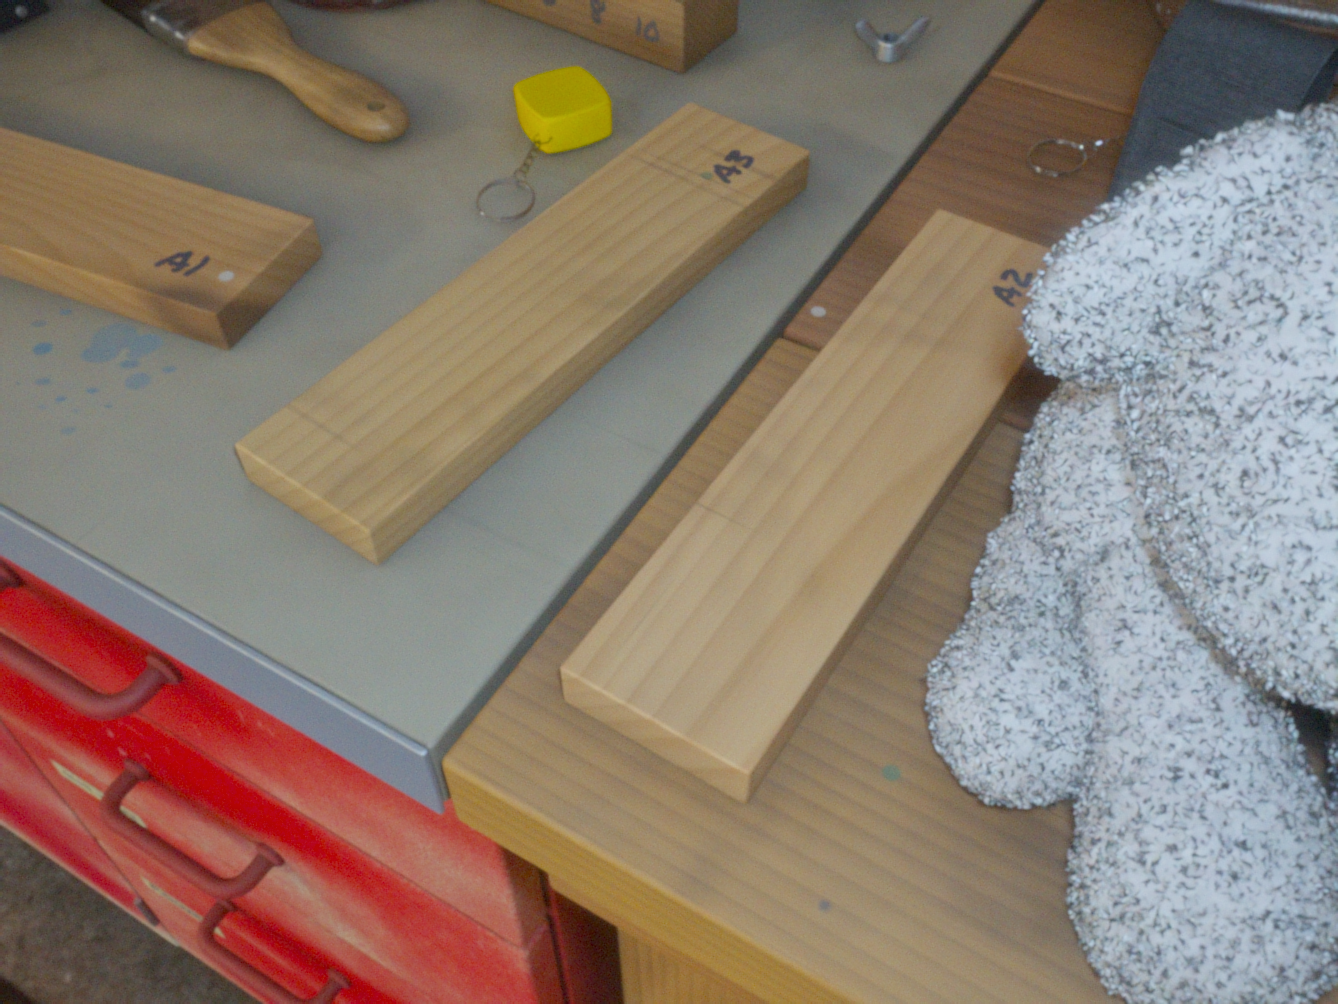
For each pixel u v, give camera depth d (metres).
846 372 0.441
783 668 0.361
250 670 0.395
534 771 0.361
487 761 0.363
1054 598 0.348
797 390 0.435
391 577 0.406
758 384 0.465
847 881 0.339
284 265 0.491
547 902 0.553
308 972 0.876
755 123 0.577
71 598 0.545
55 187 0.513
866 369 0.442
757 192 0.510
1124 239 0.258
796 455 0.415
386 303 0.495
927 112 0.582
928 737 0.368
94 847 1.014
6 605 0.616
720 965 0.353
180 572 0.408
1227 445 0.253
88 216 0.501
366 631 0.393
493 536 0.417
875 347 0.450
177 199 0.508
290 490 0.414
